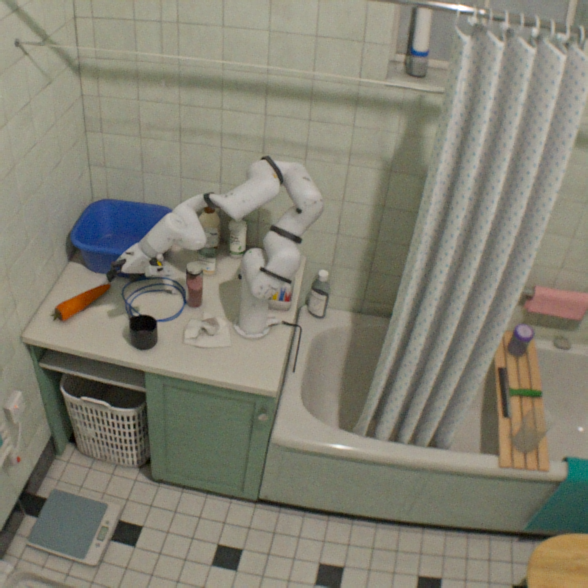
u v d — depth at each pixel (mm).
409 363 1789
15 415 2123
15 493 2276
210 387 2025
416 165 2098
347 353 2550
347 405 2611
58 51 2115
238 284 2337
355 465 2045
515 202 1421
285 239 1889
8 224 1976
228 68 2125
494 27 1895
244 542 2264
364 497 2146
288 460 2133
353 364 2578
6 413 2111
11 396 2134
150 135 2374
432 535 2184
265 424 2054
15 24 1812
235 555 2219
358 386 2622
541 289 2109
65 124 2267
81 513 2373
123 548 2267
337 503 2215
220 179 2391
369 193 2221
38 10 1929
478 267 1677
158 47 2160
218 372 1998
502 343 2292
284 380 2273
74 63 2254
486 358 1709
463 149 1441
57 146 2234
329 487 2165
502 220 1503
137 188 2534
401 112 2012
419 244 1555
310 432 2066
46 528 2314
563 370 2278
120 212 2554
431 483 1993
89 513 2373
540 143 1289
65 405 2615
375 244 2333
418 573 2053
